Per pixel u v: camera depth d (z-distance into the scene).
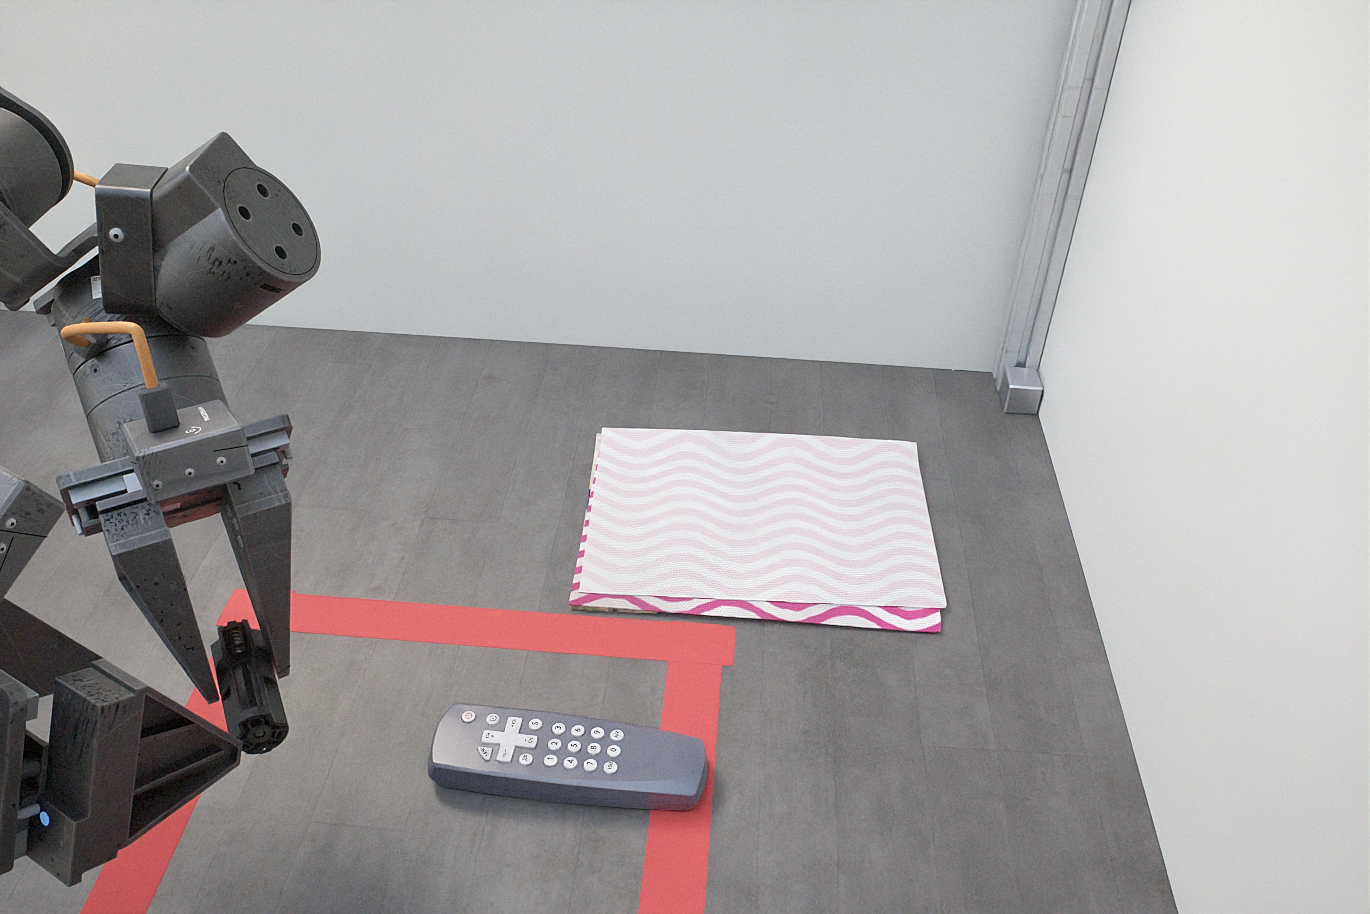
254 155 0.914
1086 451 0.804
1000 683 0.711
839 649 0.730
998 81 0.835
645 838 0.618
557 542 0.802
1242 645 0.540
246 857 0.601
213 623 0.732
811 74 0.842
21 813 0.390
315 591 0.757
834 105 0.855
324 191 0.930
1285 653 0.498
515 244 0.946
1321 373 0.483
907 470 0.866
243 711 0.518
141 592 0.501
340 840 0.611
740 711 0.688
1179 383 0.641
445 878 0.595
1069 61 0.800
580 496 0.841
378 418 0.910
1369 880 0.419
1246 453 0.550
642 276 0.956
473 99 0.873
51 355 0.968
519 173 0.908
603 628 0.738
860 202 0.901
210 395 0.536
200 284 0.501
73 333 0.463
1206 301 0.611
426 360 0.977
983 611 0.760
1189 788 0.588
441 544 0.797
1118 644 0.711
